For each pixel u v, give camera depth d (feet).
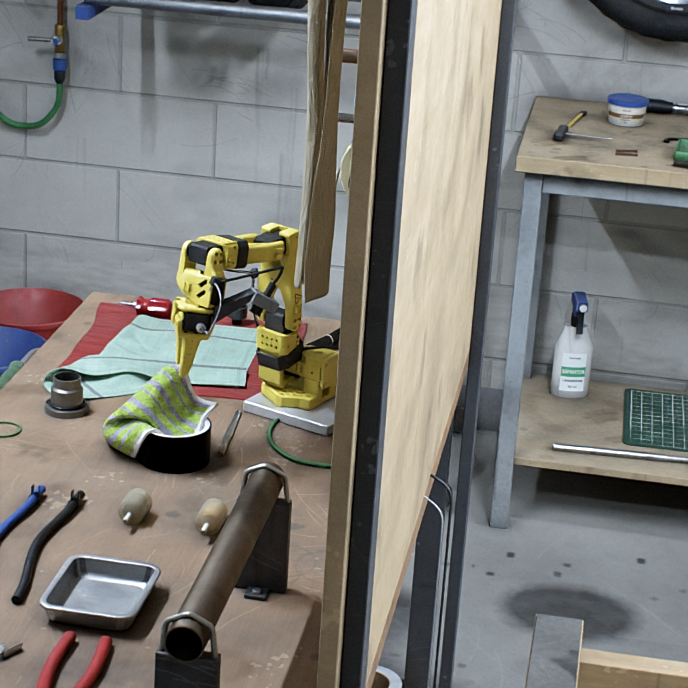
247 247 7.813
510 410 13.735
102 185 15.671
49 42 15.318
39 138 15.623
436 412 7.782
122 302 9.503
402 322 6.036
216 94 15.225
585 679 8.714
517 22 14.601
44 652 6.331
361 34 4.739
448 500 14.255
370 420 5.176
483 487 14.753
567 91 14.721
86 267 15.955
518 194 15.078
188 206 15.603
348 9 14.796
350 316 5.009
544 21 14.562
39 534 7.069
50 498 7.446
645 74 14.569
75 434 8.048
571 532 14.093
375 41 4.739
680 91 14.568
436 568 9.789
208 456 7.825
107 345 8.980
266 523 6.731
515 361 13.596
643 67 14.553
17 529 7.175
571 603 13.038
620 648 12.487
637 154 13.196
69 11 15.197
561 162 12.926
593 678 8.705
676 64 14.501
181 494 7.554
